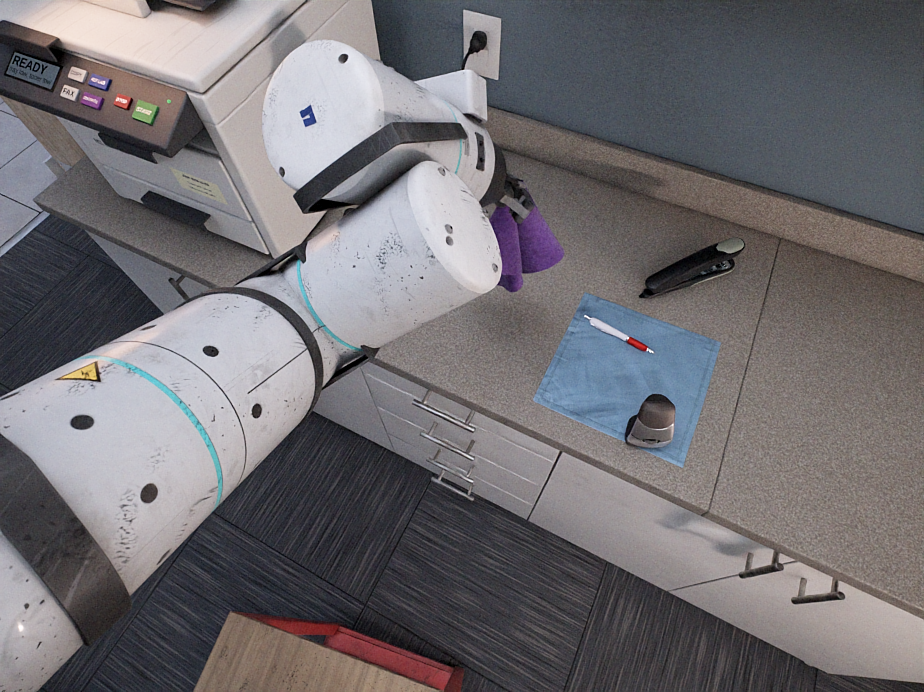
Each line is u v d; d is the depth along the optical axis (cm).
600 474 98.4
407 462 177.4
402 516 168.6
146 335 26.9
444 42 108.3
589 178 115.7
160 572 162.7
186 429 24.1
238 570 162.2
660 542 113.9
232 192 90.9
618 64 95.1
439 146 38.6
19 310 214.8
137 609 157.7
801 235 102.9
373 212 34.6
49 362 201.9
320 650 79.5
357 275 35.1
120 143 89.5
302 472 176.9
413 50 113.5
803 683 142.9
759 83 86.7
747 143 95.5
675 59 89.9
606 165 111.3
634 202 111.7
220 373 26.8
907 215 92.4
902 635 91.9
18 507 17.6
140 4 77.2
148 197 105.3
